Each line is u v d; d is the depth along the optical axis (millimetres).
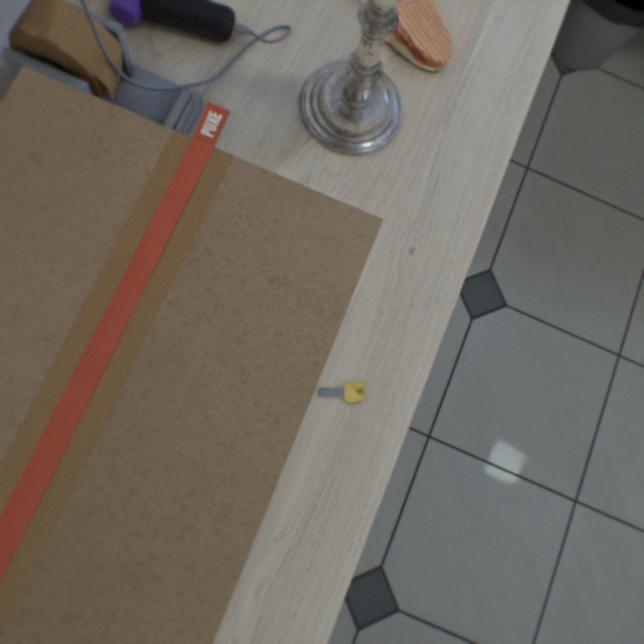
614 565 1600
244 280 481
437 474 1603
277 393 465
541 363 1699
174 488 442
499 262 1751
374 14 618
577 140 1865
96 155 490
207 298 475
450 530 1576
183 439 450
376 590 1525
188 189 490
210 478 446
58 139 490
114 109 501
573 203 1817
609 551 1607
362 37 659
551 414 1670
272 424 459
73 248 472
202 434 452
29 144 487
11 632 412
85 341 458
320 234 496
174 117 704
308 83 788
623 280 1780
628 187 1848
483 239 1761
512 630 1539
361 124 761
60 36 623
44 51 640
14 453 436
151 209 485
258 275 483
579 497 1629
